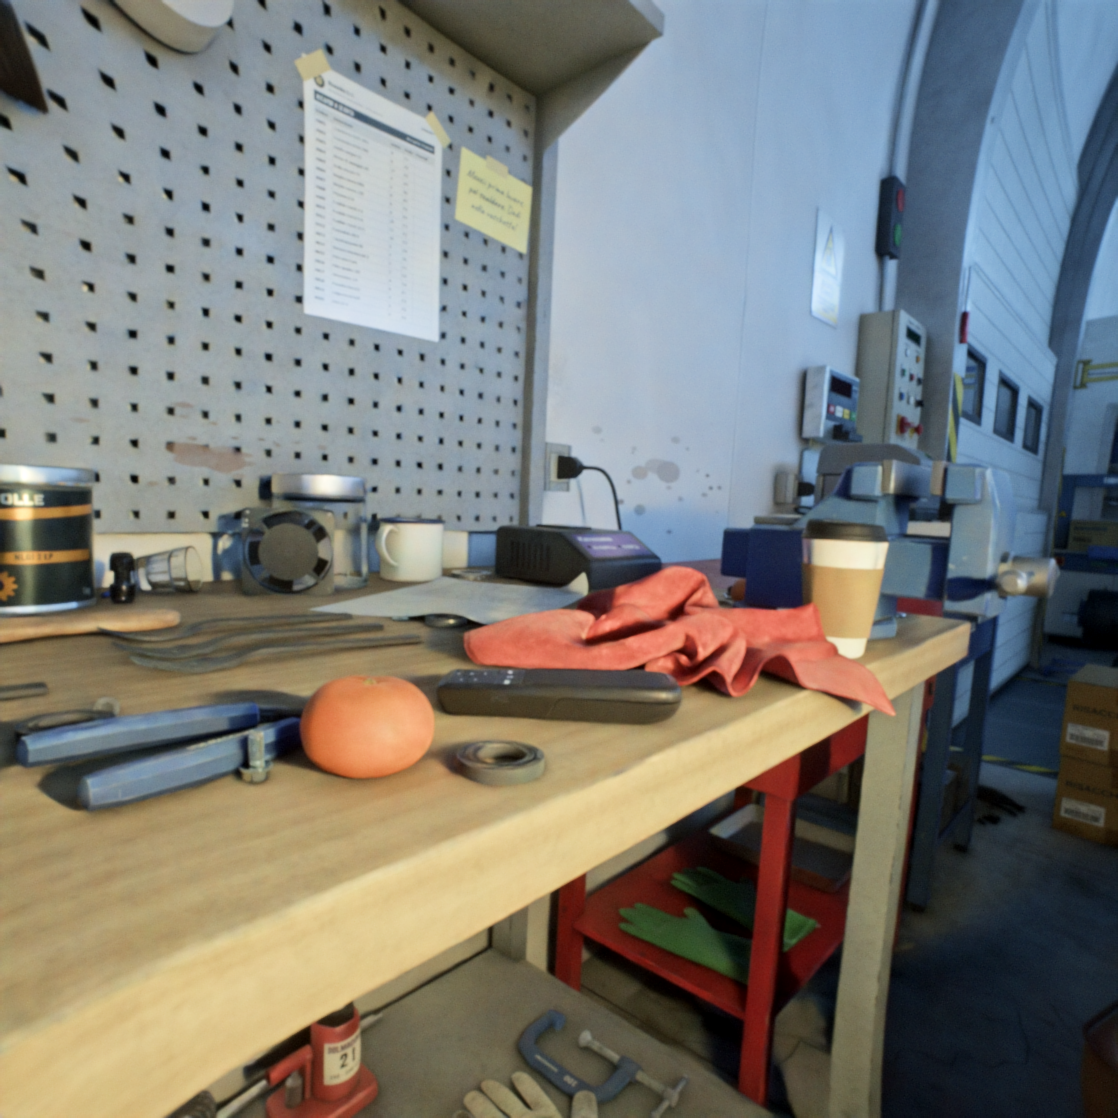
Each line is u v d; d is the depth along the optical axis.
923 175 2.478
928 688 1.528
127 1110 0.173
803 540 0.584
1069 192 4.370
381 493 0.998
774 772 1.041
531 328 1.169
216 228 0.794
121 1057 0.170
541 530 0.951
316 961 0.206
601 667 0.470
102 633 0.537
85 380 0.717
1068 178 4.262
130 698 0.381
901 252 2.540
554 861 0.285
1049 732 3.391
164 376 0.773
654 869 1.544
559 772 0.307
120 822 0.243
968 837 2.120
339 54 0.878
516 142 1.107
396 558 0.920
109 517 0.749
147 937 0.182
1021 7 2.334
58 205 0.691
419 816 0.260
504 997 1.145
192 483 0.809
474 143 1.047
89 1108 0.168
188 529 0.811
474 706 0.376
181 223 0.766
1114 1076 0.722
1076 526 5.627
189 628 0.542
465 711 0.377
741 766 0.402
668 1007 1.424
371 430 0.975
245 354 0.836
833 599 0.561
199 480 0.814
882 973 0.836
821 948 1.285
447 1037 1.052
